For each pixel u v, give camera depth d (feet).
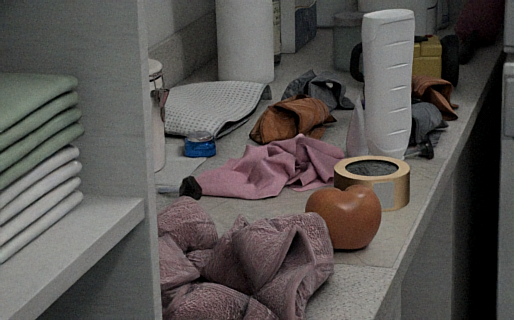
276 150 5.976
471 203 8.270
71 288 3.944
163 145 6.121
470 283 8.459
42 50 3.738
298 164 5.999
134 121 3.722
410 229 5.260
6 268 3.273
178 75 7.827
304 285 4.416
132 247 3.844
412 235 5.208
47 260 3.317
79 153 3.802
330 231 4.939
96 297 3.929
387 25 5.677
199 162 6.232
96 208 3.700
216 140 6.613
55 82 3.524
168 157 6.336
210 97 7.194
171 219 4.731
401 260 4.960
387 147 5.850
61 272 3.245
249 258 4.349
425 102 6.522
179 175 6.041
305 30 8.765
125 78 3.691
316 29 9.085
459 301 7.906
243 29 7.605
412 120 6.520
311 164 5.910
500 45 8.584
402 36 5.743
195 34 8.095
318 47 8.716
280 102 6.718
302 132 6.536
